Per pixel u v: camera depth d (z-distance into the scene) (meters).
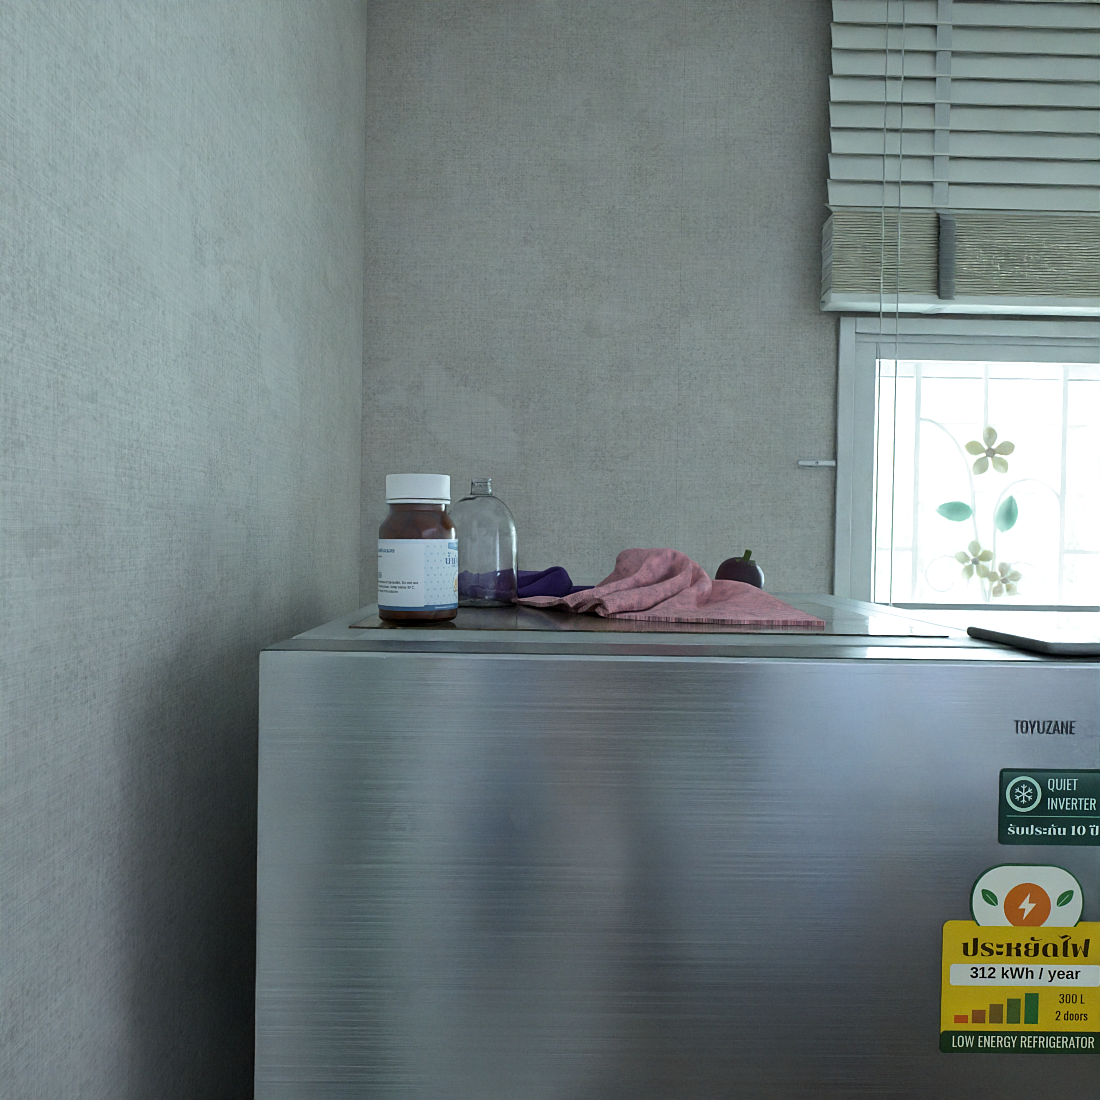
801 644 0.620
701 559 1.432
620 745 0.550
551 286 1.421
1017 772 0.554
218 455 0.782
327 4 1.151
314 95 1.093
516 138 1.417
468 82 1.414
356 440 1.383
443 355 1.421
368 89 1.412
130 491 0.613
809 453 1.431
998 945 0.555
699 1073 0.554
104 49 0.566
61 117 0.517
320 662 0.547
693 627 0.702
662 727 0.551
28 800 0.494
